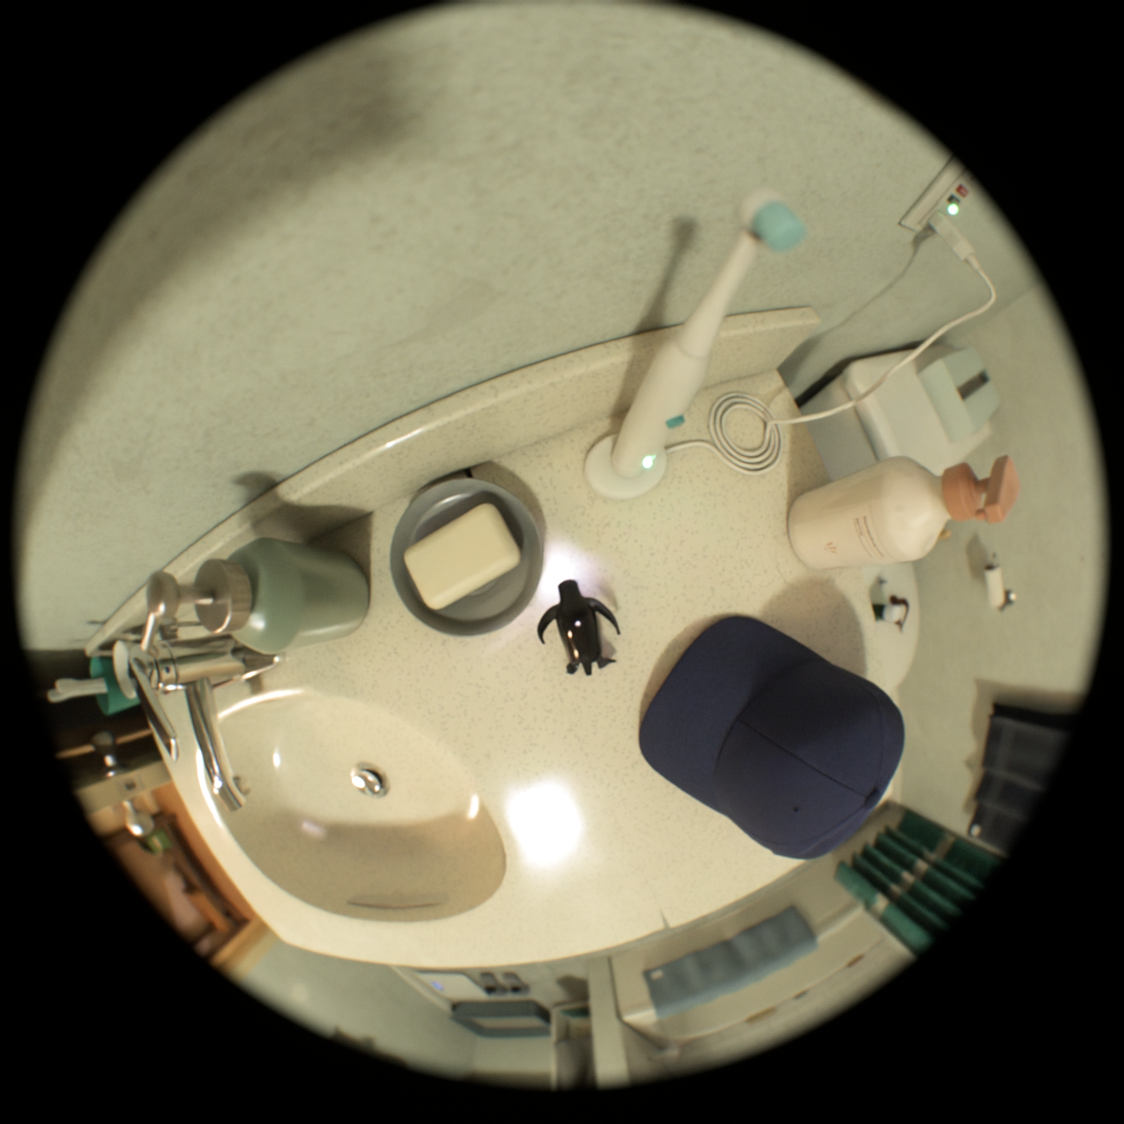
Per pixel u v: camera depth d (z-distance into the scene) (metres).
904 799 0.888
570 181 0.092
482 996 0.832
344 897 0.270
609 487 0.279
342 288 0.102
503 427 0.244
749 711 0.231
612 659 0.266
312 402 0.155
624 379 0.238
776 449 0.293
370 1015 0.430
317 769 0.384
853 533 0.202
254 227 0.057
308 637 0.200
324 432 0.184
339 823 0.371
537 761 0.266
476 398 0.205
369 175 0.063
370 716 0.393
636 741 0.269
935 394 0.331
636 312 0.193
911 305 0.240
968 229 0.086
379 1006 0.517
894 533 0.166
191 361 0.084
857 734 0.163
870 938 0.551
